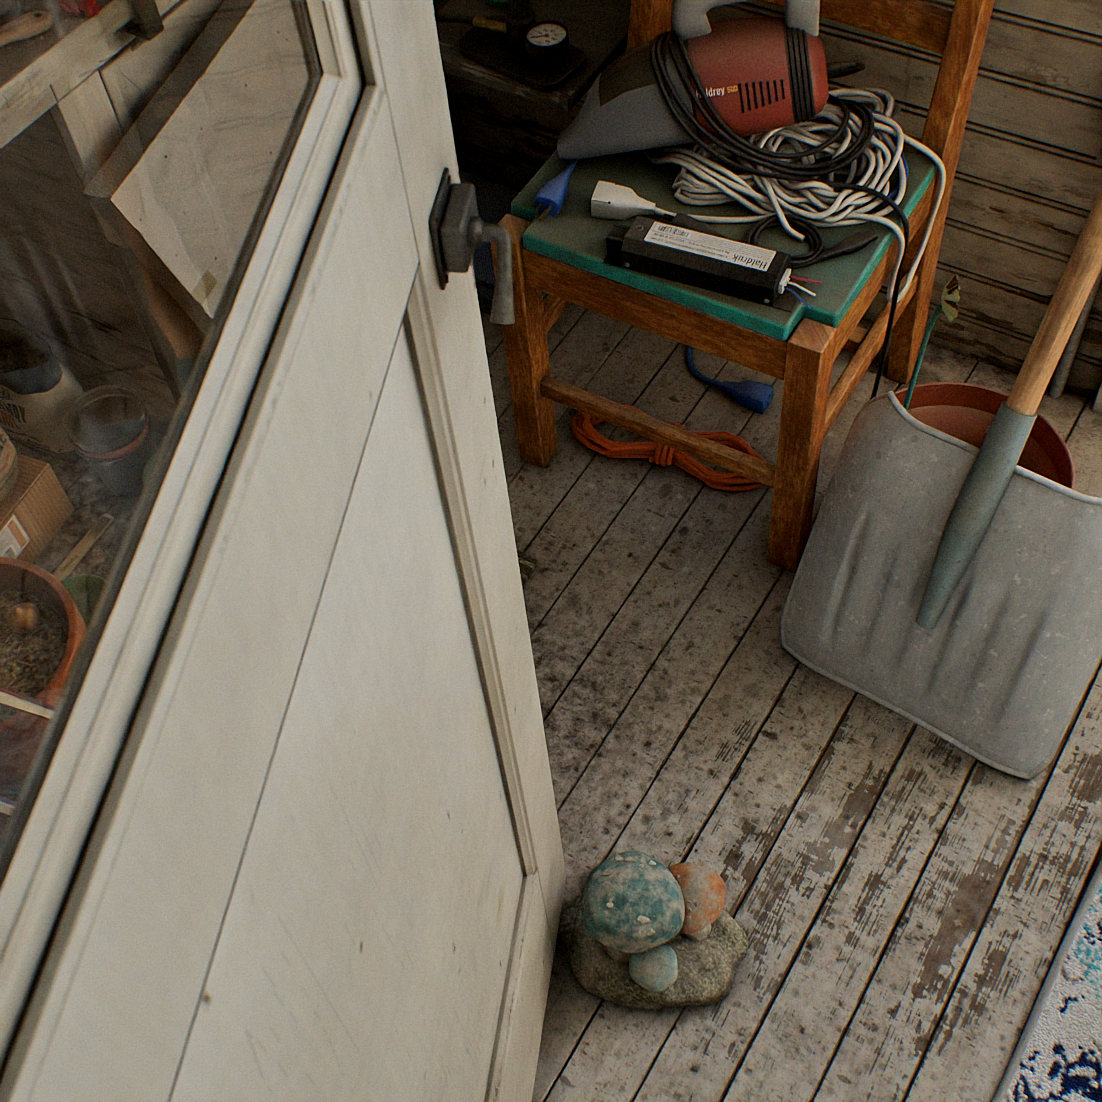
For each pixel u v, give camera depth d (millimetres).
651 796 1782
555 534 2033
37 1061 416
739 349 1682
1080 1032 1572
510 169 2421
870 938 1657
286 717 648
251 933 626
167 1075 514
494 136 2382
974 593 1619
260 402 553
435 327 816
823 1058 1582
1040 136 1826
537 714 1348
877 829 1735
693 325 1694
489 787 1192
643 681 1880
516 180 2434
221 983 594
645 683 1878
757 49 1641
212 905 543
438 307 819
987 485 1544
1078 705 1814
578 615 1949
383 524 786
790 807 1760
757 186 1722
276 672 593
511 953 1382
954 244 2027
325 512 641
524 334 1878
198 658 508
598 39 1950
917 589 1668
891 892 1688
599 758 1818
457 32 1983
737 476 2036
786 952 1654
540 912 1493
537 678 1895
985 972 1625
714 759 1806
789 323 1614
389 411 778
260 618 568
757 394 2119
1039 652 1608
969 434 1878
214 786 534
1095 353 2036
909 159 1759
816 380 1643
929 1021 1598
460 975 1133
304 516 612
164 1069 510
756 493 2050
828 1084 1566
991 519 1574
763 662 1884
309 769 689
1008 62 1774
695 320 1685
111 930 456
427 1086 1040
